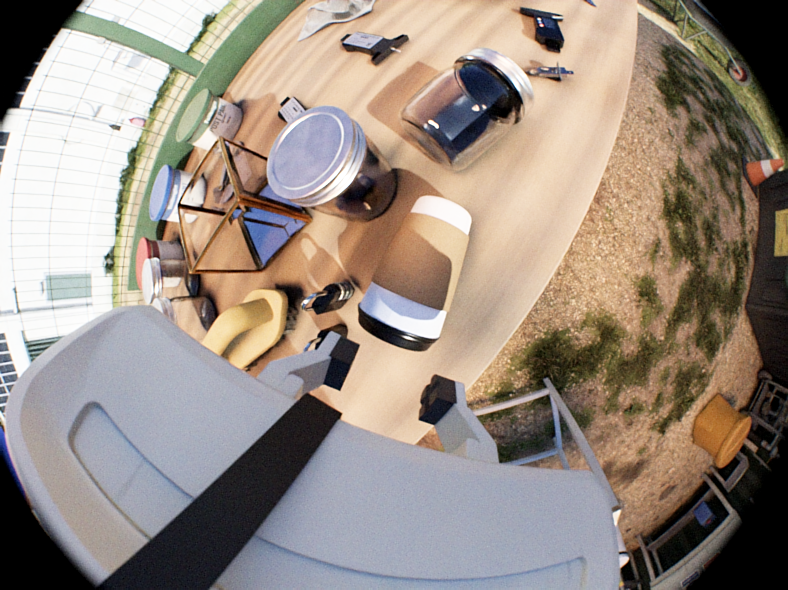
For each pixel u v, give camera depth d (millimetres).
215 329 192
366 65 216
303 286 253
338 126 128
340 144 128
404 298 153
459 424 84
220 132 268
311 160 135
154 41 211
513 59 161
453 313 204
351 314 235
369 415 236
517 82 115
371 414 235
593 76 131
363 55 217
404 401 222
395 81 206
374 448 53
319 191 136
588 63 129
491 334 194
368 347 231
